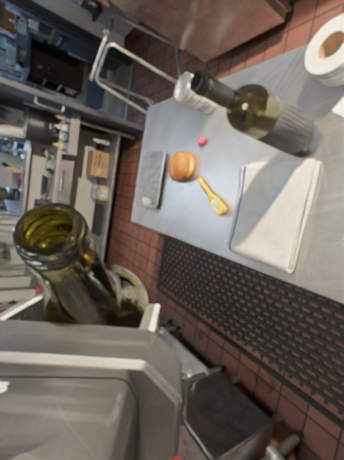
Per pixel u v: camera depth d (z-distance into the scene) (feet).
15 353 0.314
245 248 1.970
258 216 1.908
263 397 5.085
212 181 2.428
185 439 3.783
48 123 8.268
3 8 36.095
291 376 4.646
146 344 0.347
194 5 4.731
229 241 2.105
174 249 7.821
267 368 5.013
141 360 0.314
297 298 4.637
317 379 4.283
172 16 5.103
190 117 2.768
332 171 1.574
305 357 4.445
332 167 1.576
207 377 5.091
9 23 36.752
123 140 11.474
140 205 3.438
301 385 4.479
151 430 0.322
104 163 10.184
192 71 7.661
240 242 2.017
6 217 9.620
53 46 16.491
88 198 11.261
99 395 0.269
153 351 0.344
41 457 0.208
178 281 7.558
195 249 7.001
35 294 10.384
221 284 6.179
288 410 4.670
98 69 5.955
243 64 6.064
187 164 2.604
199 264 6.810
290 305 4.719
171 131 3.051
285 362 4.727
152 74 9.672
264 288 5.181
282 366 4.769
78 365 0.309
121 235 10.993
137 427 0.321
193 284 6.953
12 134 9.240
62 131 8.450
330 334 4.152
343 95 1.556
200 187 2.562
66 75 17.147
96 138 9.955
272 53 5.438
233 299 5.806
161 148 3.209
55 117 8.514
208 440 3.759
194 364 5.811
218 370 5.695
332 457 4.083
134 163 10.423
